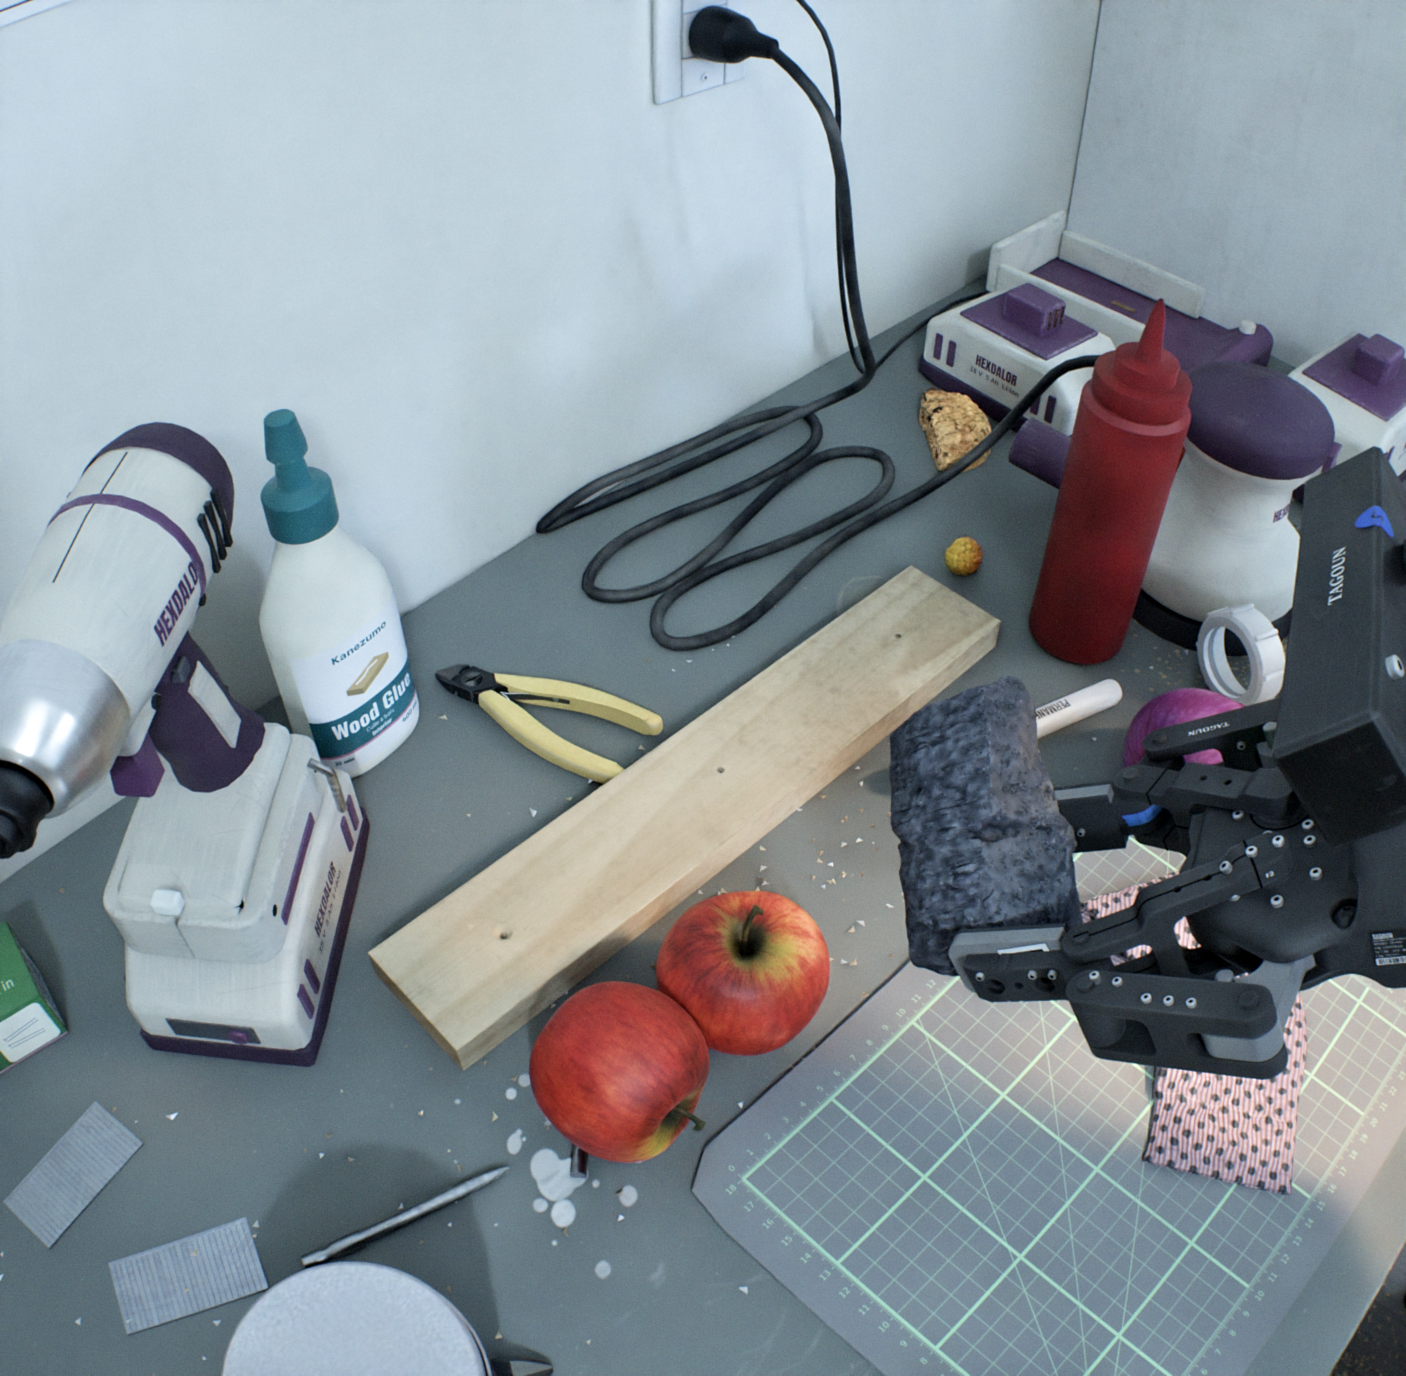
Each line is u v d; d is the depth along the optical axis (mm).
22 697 316
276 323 523
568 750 596
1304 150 845
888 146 794
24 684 319
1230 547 643
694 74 621
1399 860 276
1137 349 544
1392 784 228
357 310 554
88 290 442
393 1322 343
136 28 394
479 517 694
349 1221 441
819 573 708
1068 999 316
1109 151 973
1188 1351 400
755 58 655
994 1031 502
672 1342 413
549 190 601
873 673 626
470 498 680
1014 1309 417
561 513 726
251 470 556
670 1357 409
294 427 478
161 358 486
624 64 589
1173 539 657
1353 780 232
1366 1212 437
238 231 482
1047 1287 422
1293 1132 459
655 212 667
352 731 574
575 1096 426
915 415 824
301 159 485
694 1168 463
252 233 488
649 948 534
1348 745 228
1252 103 854
